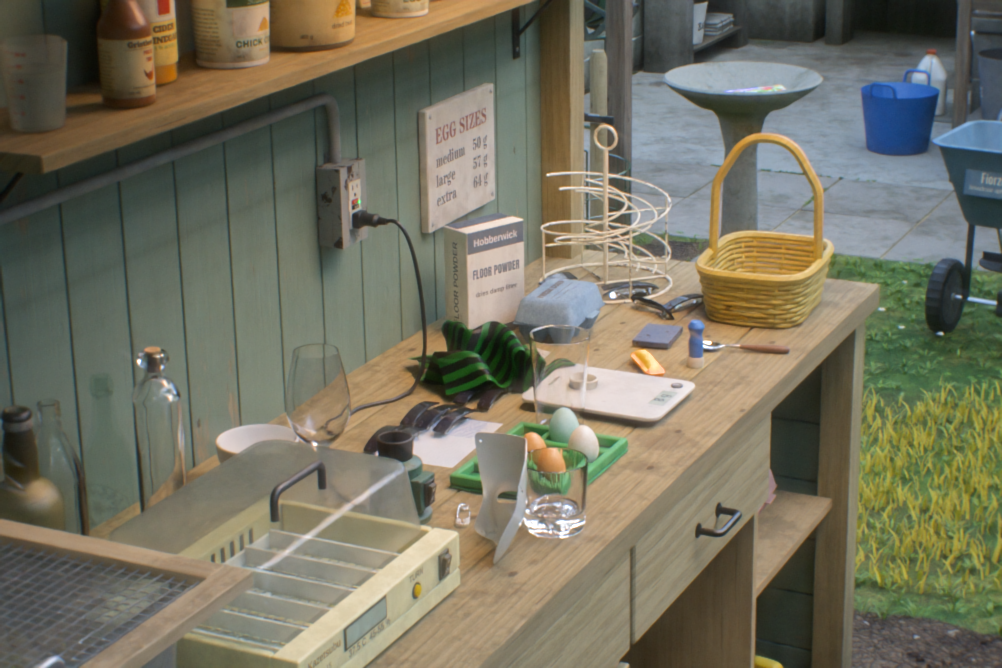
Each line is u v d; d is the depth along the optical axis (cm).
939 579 444.3
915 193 758.7
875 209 737.5
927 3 1062.6
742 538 317.7
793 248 351.7
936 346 591.8
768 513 358.6
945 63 995.3
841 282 357.7
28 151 213.1
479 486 269.4
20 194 239.7
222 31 252.5
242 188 282.4
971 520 474.1
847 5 1042.5
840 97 922.8
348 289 312.7
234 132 274.8
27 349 244.4
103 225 254.9
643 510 264.3
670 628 328.2
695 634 326.5
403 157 323.3
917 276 658.9
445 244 328.5
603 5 849.9
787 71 654.7
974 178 569.5
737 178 645.2
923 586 441.1
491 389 302.2
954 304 602.6
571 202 370.4
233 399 287.1
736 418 295.0
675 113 895.2
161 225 266.1
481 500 267.6
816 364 327.2
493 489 256.4
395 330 328.1
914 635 419.0
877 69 983.2
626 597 263.2
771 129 862.9
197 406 279.1
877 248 689.7
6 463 228.3
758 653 385.4
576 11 361.8
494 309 331.4
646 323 337.2
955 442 517.0
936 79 876.0
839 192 761.3
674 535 276.8
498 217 332.1
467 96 337.0
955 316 605.2
